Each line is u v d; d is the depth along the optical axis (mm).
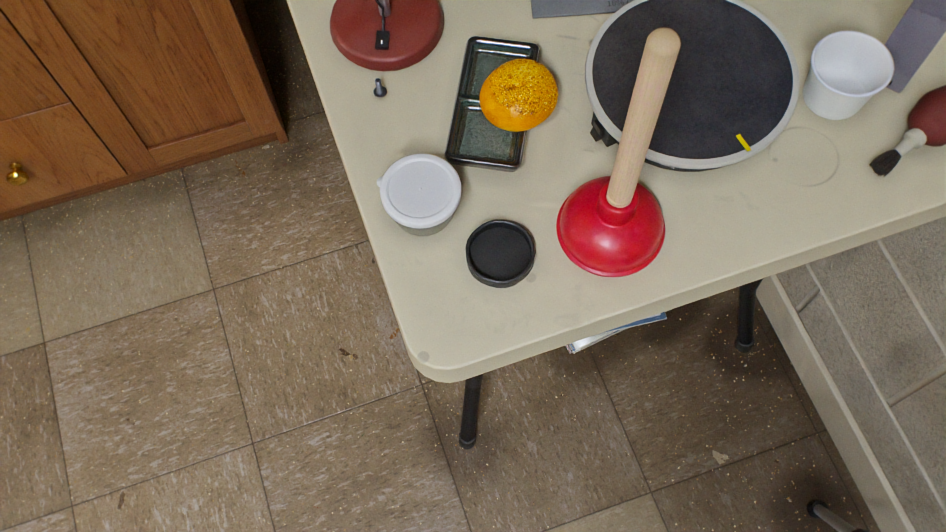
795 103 826
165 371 1569
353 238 1663
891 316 1228
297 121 1765
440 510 1466
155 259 1654
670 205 835
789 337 1525
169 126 1569
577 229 794
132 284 1636
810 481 1473
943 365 1152
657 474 1481
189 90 1504
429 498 1474
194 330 1598
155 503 1481
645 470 1484
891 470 1366
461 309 799
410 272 814
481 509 1465
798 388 1534
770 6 921
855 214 827
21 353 1588
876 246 1208
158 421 1535
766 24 861
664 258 814
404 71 900
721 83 836
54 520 1475
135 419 1537
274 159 1733
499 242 821
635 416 1520
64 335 1600
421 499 1473
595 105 830
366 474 1491
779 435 1503
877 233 844
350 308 1608
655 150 810
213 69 1478
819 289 1402
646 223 790
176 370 1570
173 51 1412
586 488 1475
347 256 1649
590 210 792
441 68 901
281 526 1462
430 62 904
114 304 1621
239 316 1607
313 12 931
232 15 1374
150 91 1475
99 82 1408
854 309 1316
